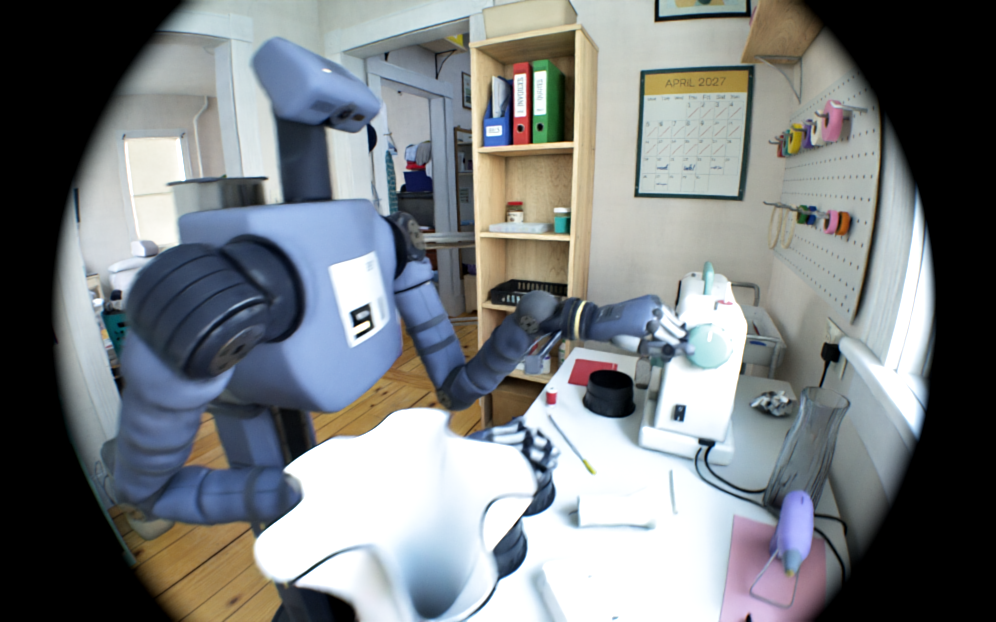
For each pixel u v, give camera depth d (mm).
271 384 465
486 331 1840
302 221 448
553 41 1360
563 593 425
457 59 3377
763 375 1360
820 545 476
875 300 550
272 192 2030
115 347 2511
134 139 4251
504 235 1605
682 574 470
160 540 1295
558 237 1502
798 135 966
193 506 434
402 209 4658
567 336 560
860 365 525
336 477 308
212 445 1904
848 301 658
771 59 1163
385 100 4865
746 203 1418
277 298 377
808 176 978
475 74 1458
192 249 317
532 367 519
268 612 1088
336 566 198
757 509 563
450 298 3863
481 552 208
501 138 1512
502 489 287
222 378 373
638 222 1628
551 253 1813
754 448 708
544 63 1348
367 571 206
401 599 176
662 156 1503
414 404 2330
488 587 193
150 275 289
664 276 1642
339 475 310
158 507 425
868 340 567
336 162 2275
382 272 631
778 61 1171
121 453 371
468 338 3346
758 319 1337
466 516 299
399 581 332
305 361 453
